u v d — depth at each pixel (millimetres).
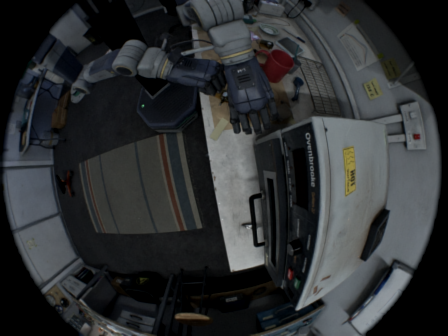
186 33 1060
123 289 867
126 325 311
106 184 1064
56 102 829
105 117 1035
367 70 189
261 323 457
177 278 1077
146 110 847
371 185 150
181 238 1154
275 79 352
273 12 339
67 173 989
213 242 1180
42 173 688
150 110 850
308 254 158
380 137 152
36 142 529
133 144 1080
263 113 226
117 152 1067
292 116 386
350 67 264
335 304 306
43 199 641
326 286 155
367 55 148
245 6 292
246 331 610
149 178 1107
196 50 165
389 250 139
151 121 855
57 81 805
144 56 172
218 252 1189
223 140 373
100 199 1060
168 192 1126
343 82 333
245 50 150
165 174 1118
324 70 360
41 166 670
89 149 1028
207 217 1165
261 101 204
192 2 80
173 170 1123
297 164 185
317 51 393
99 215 1061
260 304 973
